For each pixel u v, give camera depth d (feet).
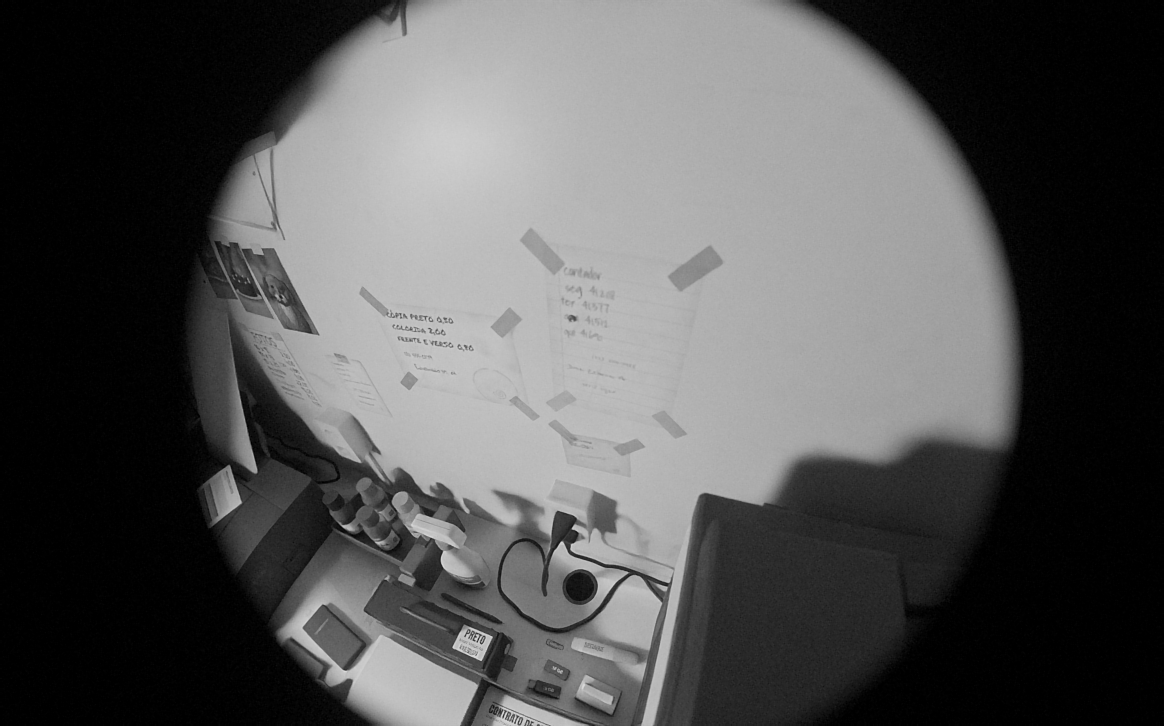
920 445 1.116
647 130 0.817
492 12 0.729
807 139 0.726
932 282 0.811
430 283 1.332
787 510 1.073
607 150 0.872
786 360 1.087
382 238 1.264
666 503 1.780
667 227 0.949
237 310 1.973
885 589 0.673
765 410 1.231
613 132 0.841
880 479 1.264
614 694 1.805
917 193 0.710
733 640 0.632
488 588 2.291
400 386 1.855
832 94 0.656
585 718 1.648
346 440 2.260
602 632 2.091
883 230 0.785
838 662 0.580
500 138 0.925
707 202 0.880
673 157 0.838
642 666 1.943
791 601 0.677
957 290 0.798
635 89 0.768
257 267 1.618
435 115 0.928
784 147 0.752
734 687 0.571
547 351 1.370
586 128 0.852
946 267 0.777
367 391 2.002
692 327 1.114
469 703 1.744
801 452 1.301
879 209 0.761
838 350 1.012
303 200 1.258
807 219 0.830
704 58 0.690
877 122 0.657
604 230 1.007
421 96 0.903
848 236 0.821
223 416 2.385
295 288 1.623
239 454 2.440
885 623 0.620
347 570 2.338
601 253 1.051
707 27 0.651
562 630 2.084
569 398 1.500
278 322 1.877
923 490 1.231
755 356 1.112
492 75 0.827
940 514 1.278
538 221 1.048
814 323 0.986
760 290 0.978
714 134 0.780
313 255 1.435
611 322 1.194
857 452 1.220
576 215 1.003
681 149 0.821
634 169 0.882
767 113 0.721
